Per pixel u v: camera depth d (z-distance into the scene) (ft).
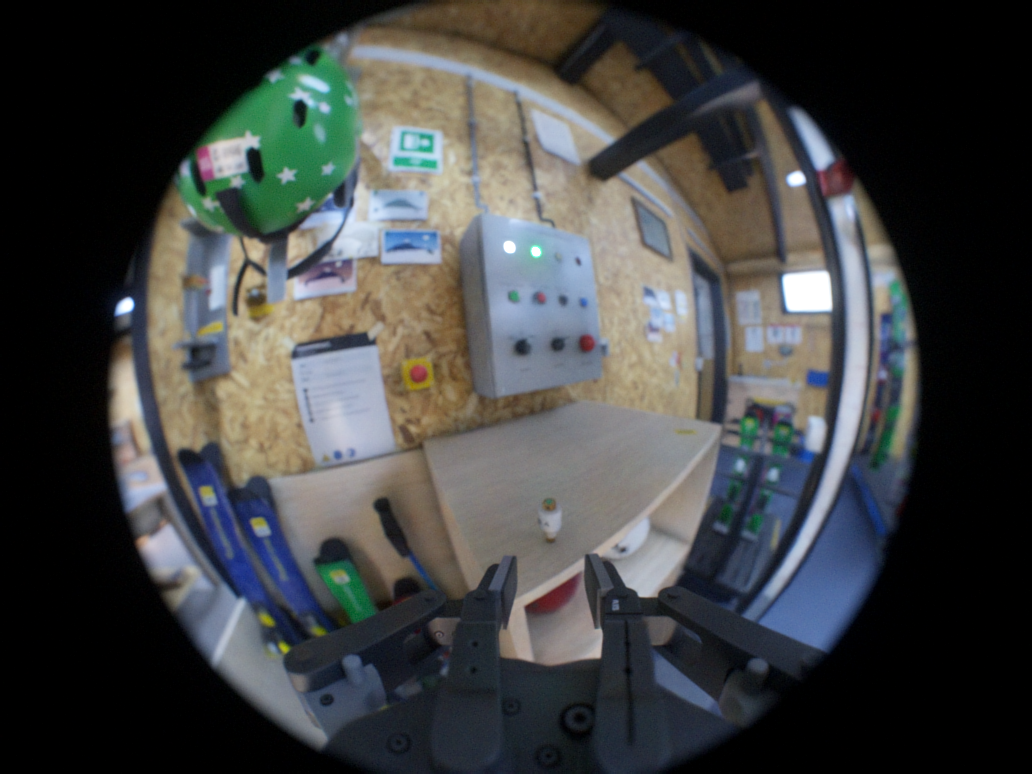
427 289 1.644
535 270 1.547
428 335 1.702
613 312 2.745
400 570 1.636
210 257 0.648
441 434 1.847
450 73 1.133
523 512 0.803
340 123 0.262
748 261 5.617
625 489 0.845
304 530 1.206
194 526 0.658
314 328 1.258
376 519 1.520
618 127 2.662
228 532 0.728
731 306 6.884
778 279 4.759
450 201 1.590
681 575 2.994
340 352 1.374
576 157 2.188
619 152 1.857
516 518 0.772
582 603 1.183
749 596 1.317
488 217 1.313
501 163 1.736
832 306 0.740
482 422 2.021
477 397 1.971
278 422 1.174
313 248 1.134
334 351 1.350
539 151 1.920
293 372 1.203
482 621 0.169
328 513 1.318
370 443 1.548
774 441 2.199
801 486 3.554
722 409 6.904
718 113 0.781
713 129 1.771
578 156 2.217
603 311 2.644
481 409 2.003
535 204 2.004
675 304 3.747
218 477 0.757
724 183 2.900
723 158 2.283
